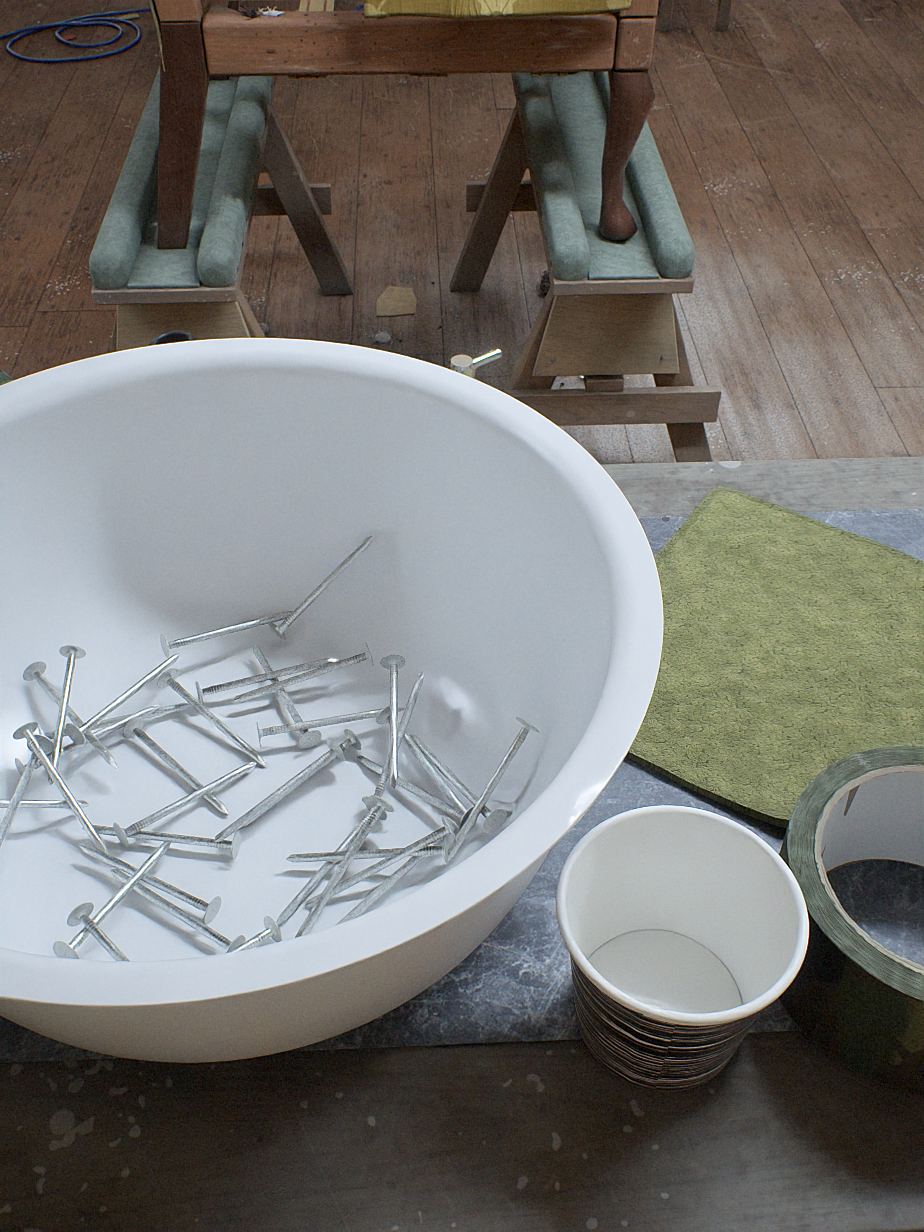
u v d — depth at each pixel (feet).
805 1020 1.457
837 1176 1.354
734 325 8.170
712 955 1.516
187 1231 1.310
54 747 1.687
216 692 1.812
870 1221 1.320
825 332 8.111
